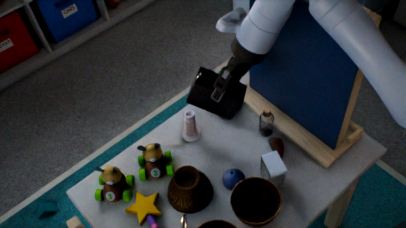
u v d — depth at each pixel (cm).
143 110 196.4
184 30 227.5
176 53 217.4
